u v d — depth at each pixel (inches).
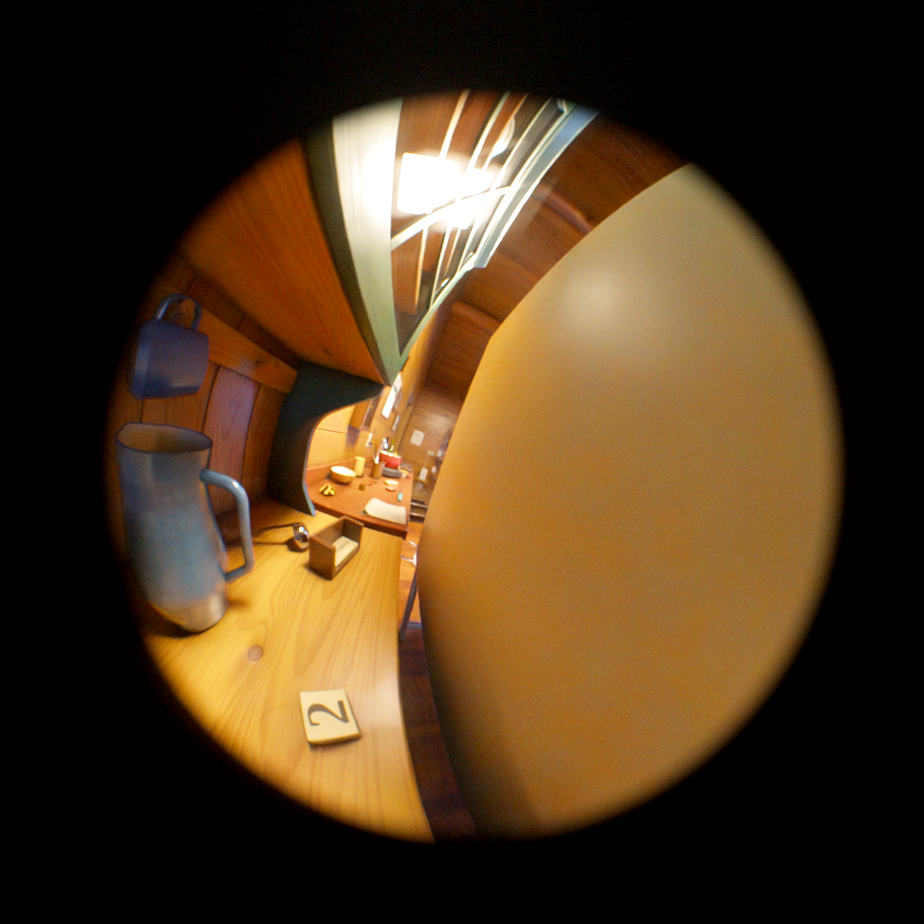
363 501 24.22
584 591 2.89
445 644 7.26
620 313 3.25
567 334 6.15
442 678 5.74
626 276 2.56
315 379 11.06
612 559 2.65
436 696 5.14
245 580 2.86
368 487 31.59
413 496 96.89
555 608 3.33
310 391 11.07
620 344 3.41
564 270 7.22
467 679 4.30
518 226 31.35
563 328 6.53
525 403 8.41
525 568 4.96
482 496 9.80
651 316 2.16
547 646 2.83
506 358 13.72
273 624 2.48
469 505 11.14
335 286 2.77
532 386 8.18
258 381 5.70
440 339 113.24
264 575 4.19
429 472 173.46
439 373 149.04
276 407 9.17
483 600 6.18
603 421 3.90
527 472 6.68
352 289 3.19
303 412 11.10
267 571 4.57
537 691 2.06
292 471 11.28
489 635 4.85
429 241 8.13
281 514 9.65
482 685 3.53
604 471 3.58
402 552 64.24
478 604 6.36
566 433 5.23
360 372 11.61
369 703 2.01
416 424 162.48
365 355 8.37
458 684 4.50
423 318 12.74
